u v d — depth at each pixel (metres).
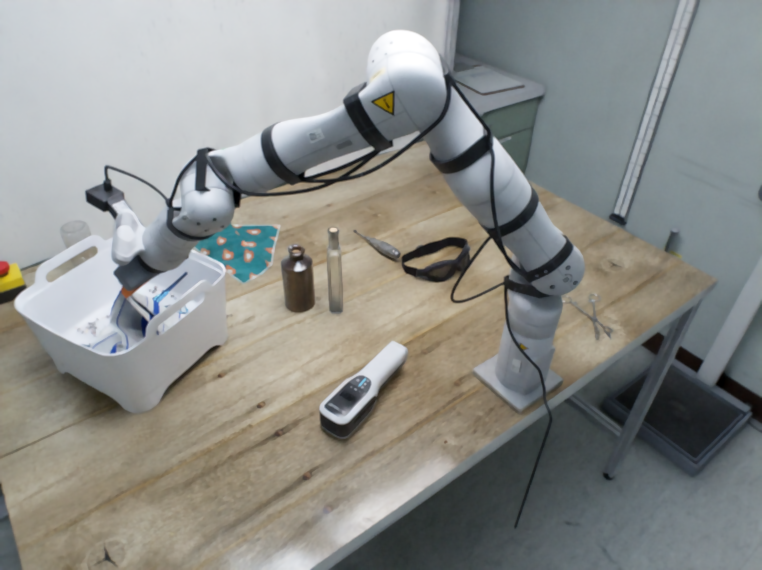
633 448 2.029
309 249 1.469
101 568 0.823
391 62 0.621
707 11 1.776
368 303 1.304
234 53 1.436
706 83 1.858
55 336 0.975
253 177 0.722
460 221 1.587
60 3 1.156
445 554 1.718
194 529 0.873
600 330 1.244
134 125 1.382
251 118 1.558
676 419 2.050
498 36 2.483
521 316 0.981
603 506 1.849
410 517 1.811
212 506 0.904
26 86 1.198
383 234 1.529
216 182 0.758
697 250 2.097
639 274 1.407
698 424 2.033
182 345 1.057
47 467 0.953
